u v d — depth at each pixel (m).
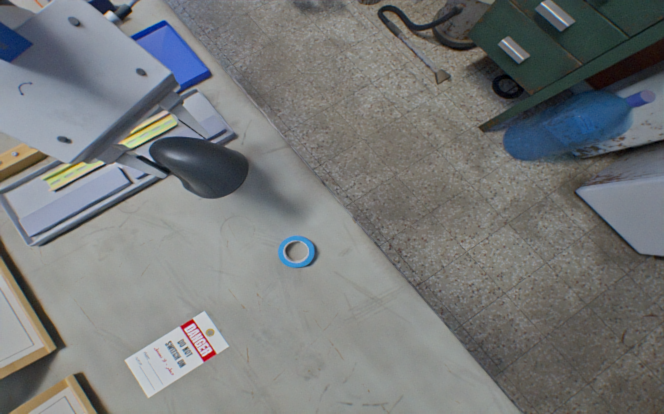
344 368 0.358
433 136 1.299
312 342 0.364
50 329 0.361
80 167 0.399
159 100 0.209
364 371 0.358
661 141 1.168
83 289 0.372
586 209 1.241
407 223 1.214
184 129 0.415
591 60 0.793
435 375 0.358
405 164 1.269
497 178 1.263
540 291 1.166
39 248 0.382
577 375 1.104
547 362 1.112
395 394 0.353
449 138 1.298
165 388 0.350
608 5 0.678
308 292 0.376
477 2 1.101
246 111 0.428
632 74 1.134
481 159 1.280
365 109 1.321
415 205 1.231
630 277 1.185
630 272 1.189
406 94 1.340
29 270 0.376
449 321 1.136
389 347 0.364
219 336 0.362
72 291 0.371
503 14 0.885
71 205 0.379
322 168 1.258
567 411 1.078
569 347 1.124
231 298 0.373
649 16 0.636
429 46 1.397
